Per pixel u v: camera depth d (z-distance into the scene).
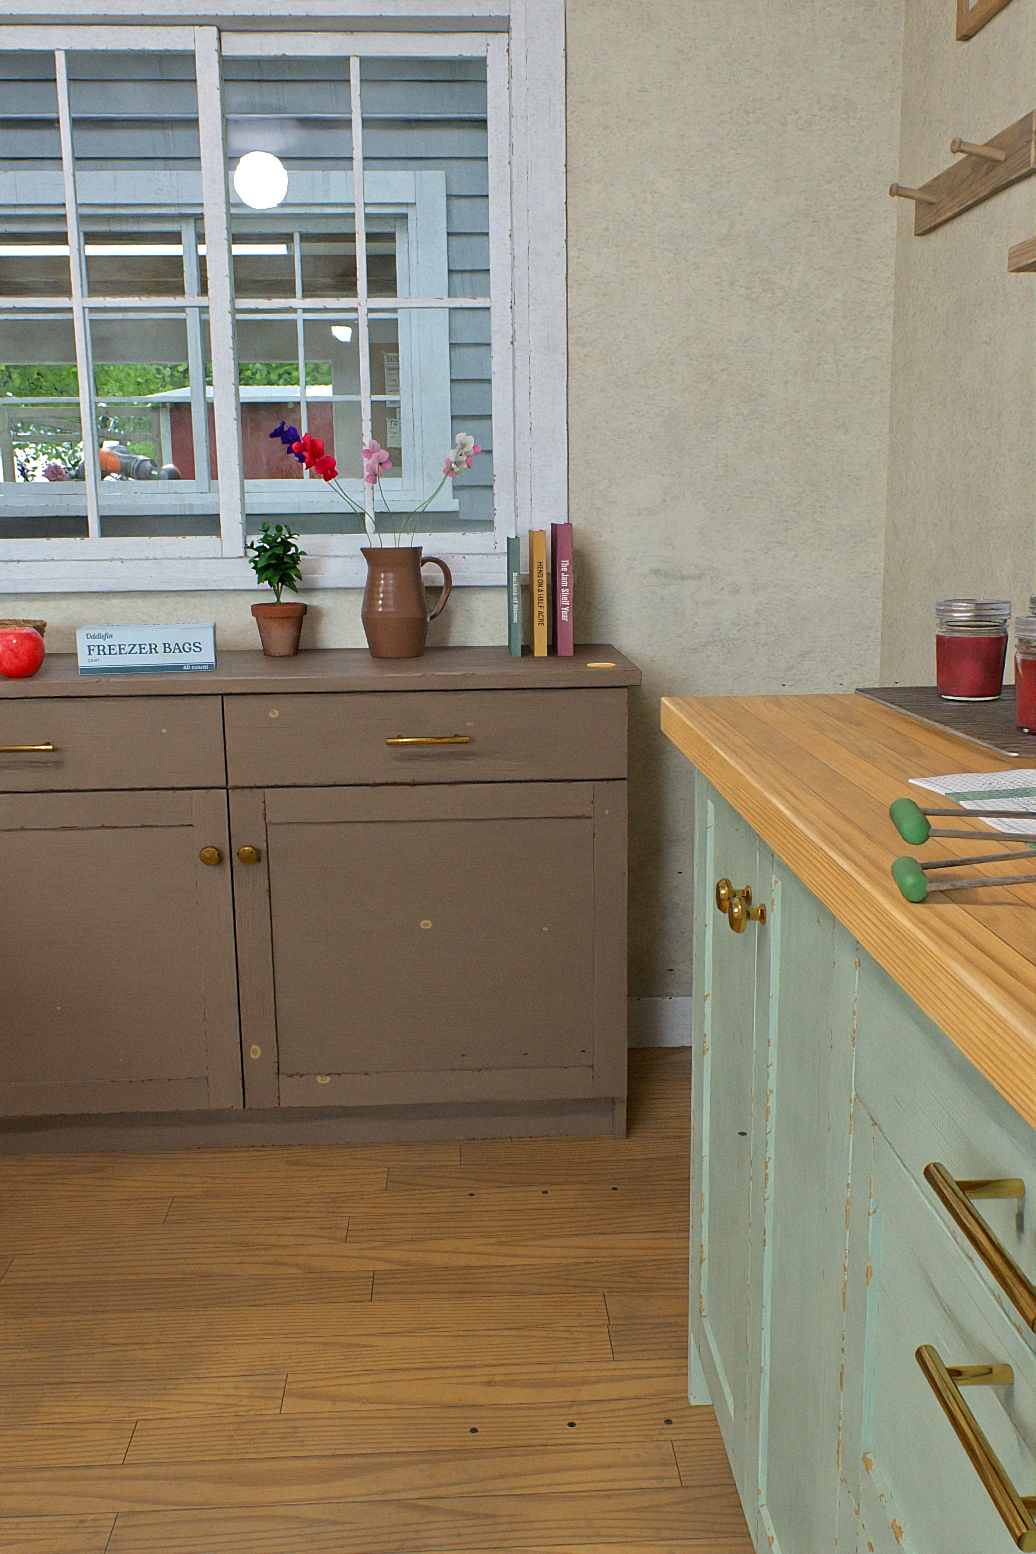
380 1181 2.376
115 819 2.342
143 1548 1.543
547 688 2.341
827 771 1.164
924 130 2.493
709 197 2.633
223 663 2.493
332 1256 2.140
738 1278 1.438
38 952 2.387
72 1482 1.650
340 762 2.341
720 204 2.636
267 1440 1.719
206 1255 2.147
